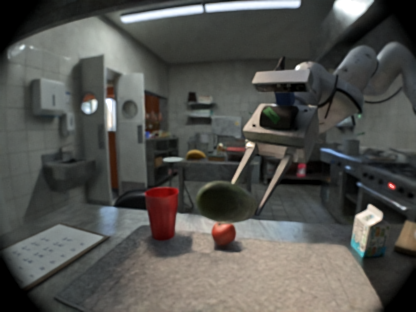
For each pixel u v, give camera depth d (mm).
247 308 315
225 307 318
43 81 1688
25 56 1571
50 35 1808
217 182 195
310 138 309
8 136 1496
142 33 3234
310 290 347
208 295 345
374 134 2652
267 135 319
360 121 3041
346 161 2183
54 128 1984
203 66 4822
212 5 2365
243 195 212
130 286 359
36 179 1789
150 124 7576
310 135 306
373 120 2675
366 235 431
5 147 1472
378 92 581
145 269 411
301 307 310
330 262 425
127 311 301
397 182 1306
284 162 293
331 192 2581
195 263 437
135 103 3168
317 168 4655
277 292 348
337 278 372
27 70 1619
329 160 2681
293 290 351
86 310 292
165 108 5011
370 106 2745
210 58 4568
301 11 2499
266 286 365
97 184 2437
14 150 1559
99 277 376
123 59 3130
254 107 4736
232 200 188
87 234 538
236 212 194
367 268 395
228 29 3141
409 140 1943
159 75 4486
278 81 301
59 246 468
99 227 592
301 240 531
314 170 4673
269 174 4382
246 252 478
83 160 2148
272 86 313
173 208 522
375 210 445
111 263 424
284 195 3606
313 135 320
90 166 2105
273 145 322
